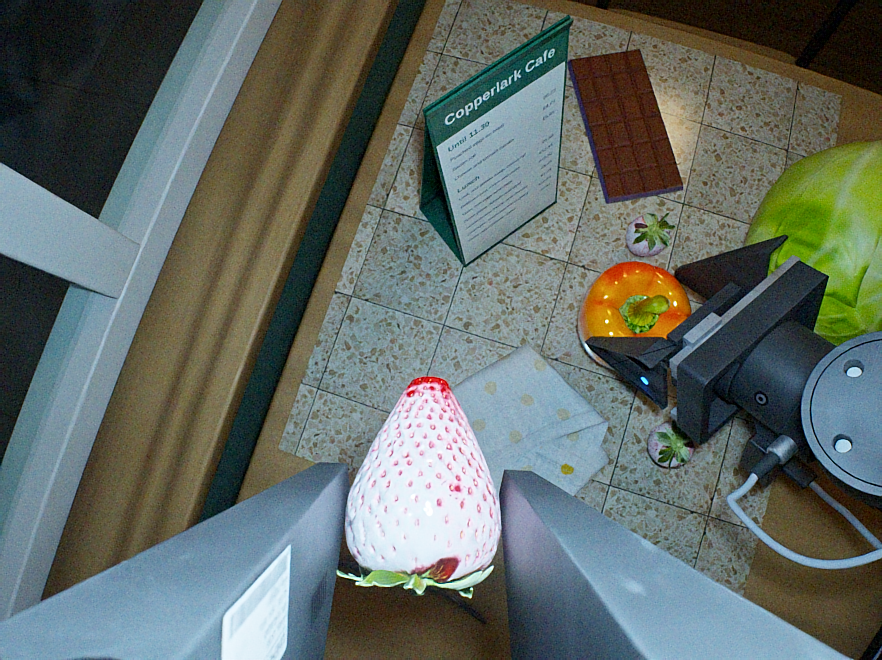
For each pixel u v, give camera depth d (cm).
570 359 45.8
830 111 48.3
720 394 29.5
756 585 41.5
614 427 44.5
